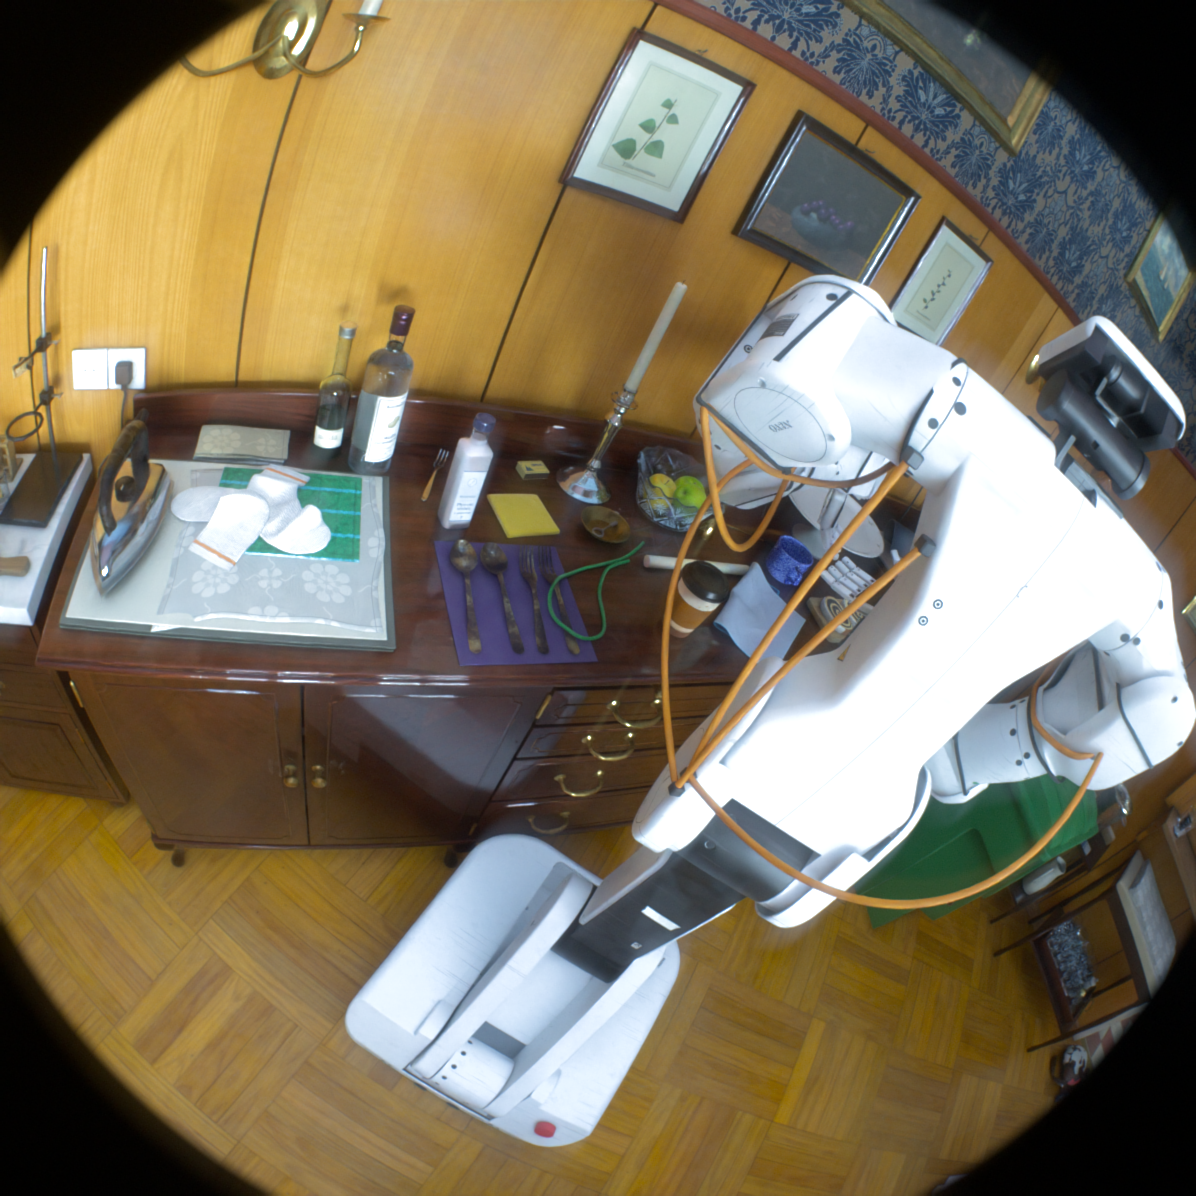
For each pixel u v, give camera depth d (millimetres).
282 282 816
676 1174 1018
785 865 443
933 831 1640
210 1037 883
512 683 845
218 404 892
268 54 488
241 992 1006
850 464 829
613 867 1654
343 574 821
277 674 697
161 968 936
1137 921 1282
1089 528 346
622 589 1053
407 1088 1013
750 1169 1059
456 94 665
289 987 1074
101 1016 751
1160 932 1239
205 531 751
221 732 780
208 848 1093
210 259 727
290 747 859
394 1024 854
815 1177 1053
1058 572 366
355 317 917
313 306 872
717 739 522
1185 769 1490
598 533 1125
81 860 986
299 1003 1058
